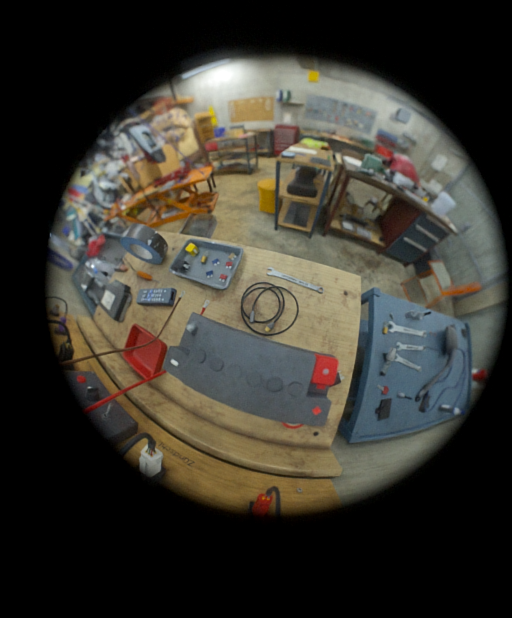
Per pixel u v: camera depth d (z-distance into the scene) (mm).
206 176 1305
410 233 1002
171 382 210
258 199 1891
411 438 147
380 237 1325
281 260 350
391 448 138
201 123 1344
